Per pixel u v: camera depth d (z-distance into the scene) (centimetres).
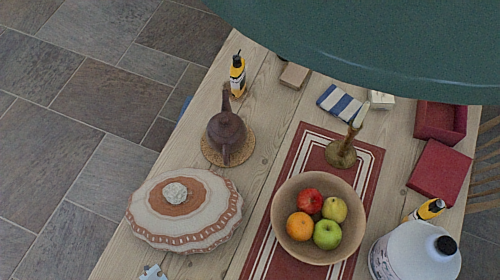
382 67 16.8
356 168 108.0
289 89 121.0
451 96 17.1
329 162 108.3
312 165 108.6
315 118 116.0
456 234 99.3
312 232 93.2
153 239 87.7
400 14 15.8
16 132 201.9
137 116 205.4
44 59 224.3
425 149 107.4
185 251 92.2
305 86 121.7
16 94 213.2
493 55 15.9
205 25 234.9
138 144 198.0
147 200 86.1
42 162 193.6
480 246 171.5
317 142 112.0
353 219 96.6
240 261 96.9
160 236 86.7
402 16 15.9
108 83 215.7
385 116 116.0
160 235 86.5
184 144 112.5
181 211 84.3
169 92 212.3
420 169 104.6
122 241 99.7
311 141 112.2
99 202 183.5
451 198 100.7
